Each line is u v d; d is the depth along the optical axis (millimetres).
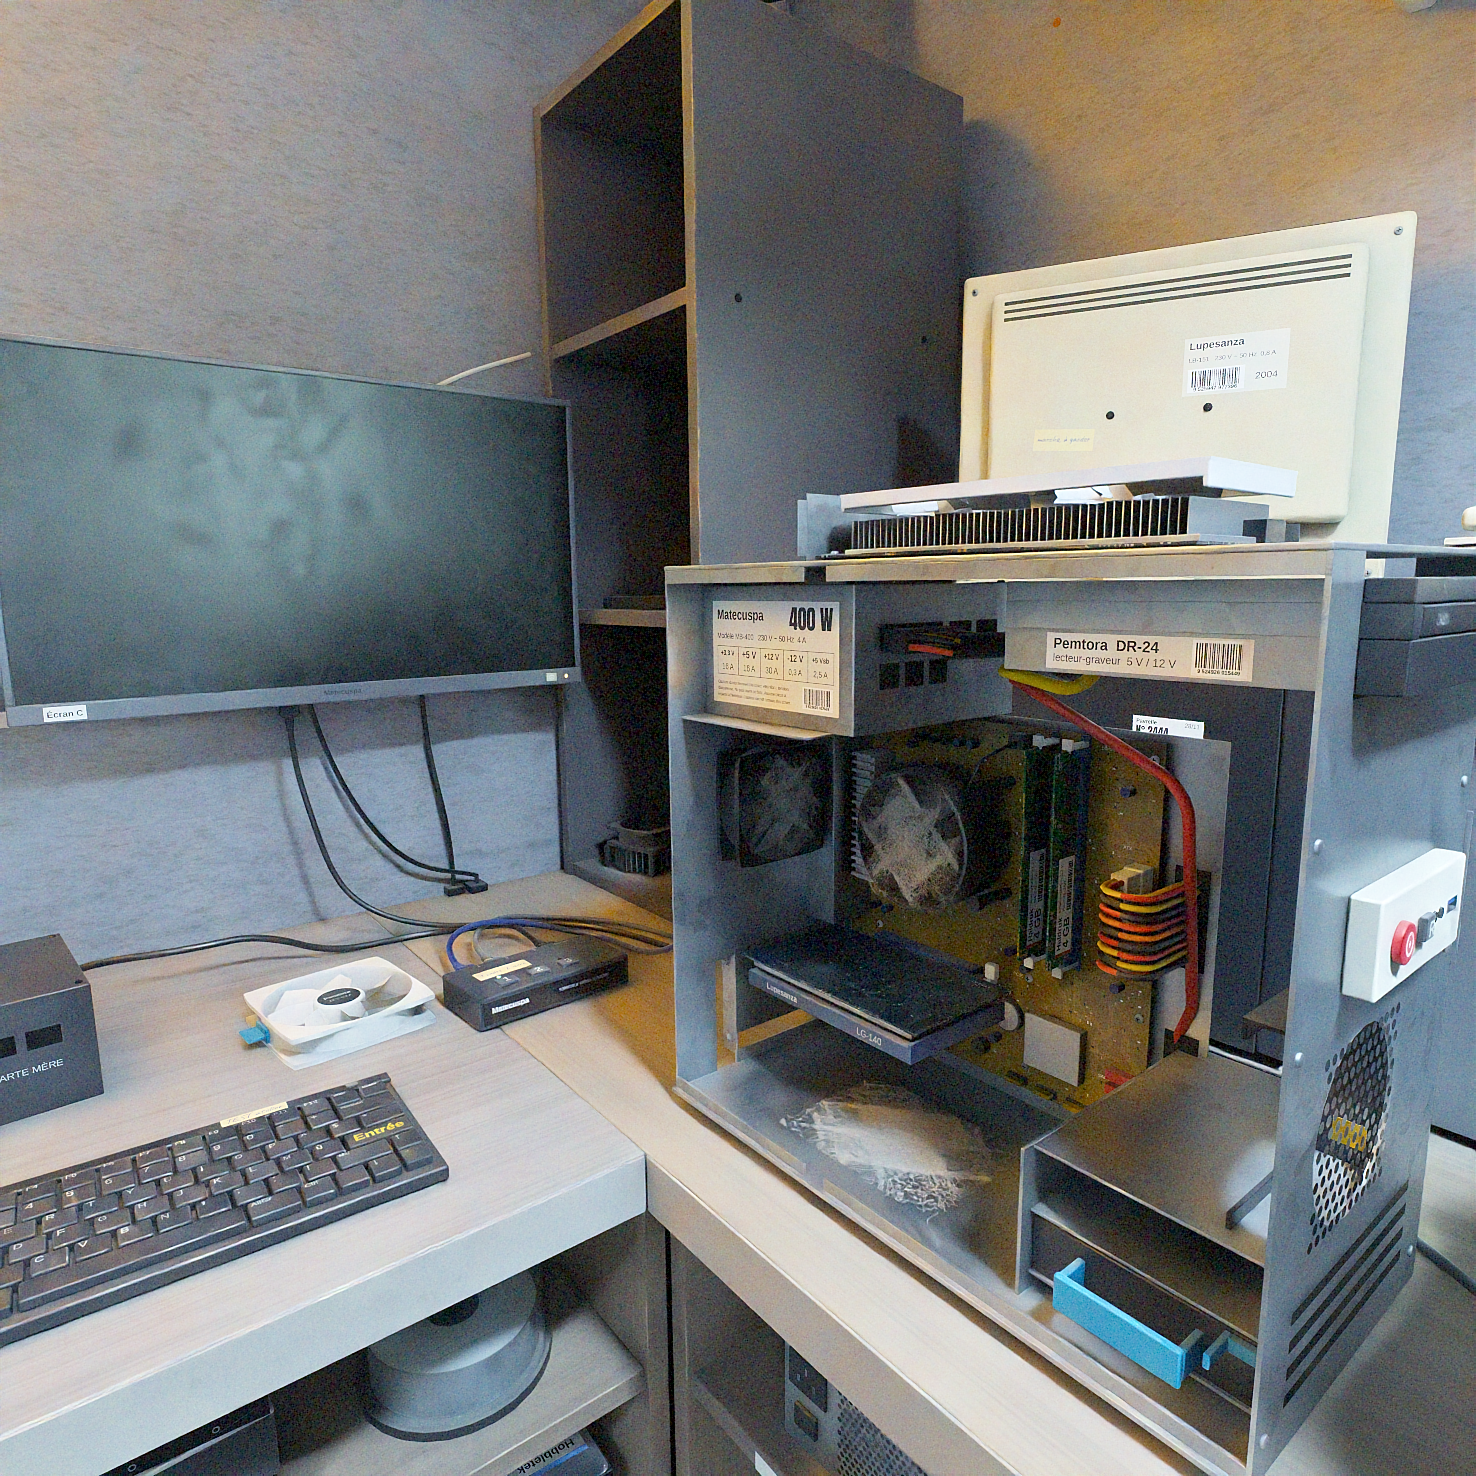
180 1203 536
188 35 877
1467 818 582
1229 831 707
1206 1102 494
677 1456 704
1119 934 509
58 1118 656
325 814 1037
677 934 649
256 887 1002
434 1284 526
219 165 905
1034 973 614
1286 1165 347
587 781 1195
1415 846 399
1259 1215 405
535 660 1063
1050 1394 424
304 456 891
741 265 895
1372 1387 425
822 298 960
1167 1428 390
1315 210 828
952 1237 508
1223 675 368
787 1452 619
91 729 896
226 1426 549
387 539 947
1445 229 757
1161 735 538
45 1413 419
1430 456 781
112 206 858
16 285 823
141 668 831
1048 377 821
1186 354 771
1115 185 967
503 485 1016
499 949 955
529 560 1044
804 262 940
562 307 1099
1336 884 345
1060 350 813
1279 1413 376
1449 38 742
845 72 944
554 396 1106
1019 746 592
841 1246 521
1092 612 409
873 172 982
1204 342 764
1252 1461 363
